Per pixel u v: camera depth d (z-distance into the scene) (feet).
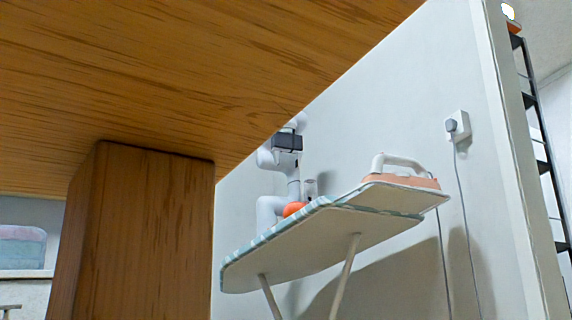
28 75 0.474
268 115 0.591
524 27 10.692
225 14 0.439
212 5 0.427
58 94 0.503
